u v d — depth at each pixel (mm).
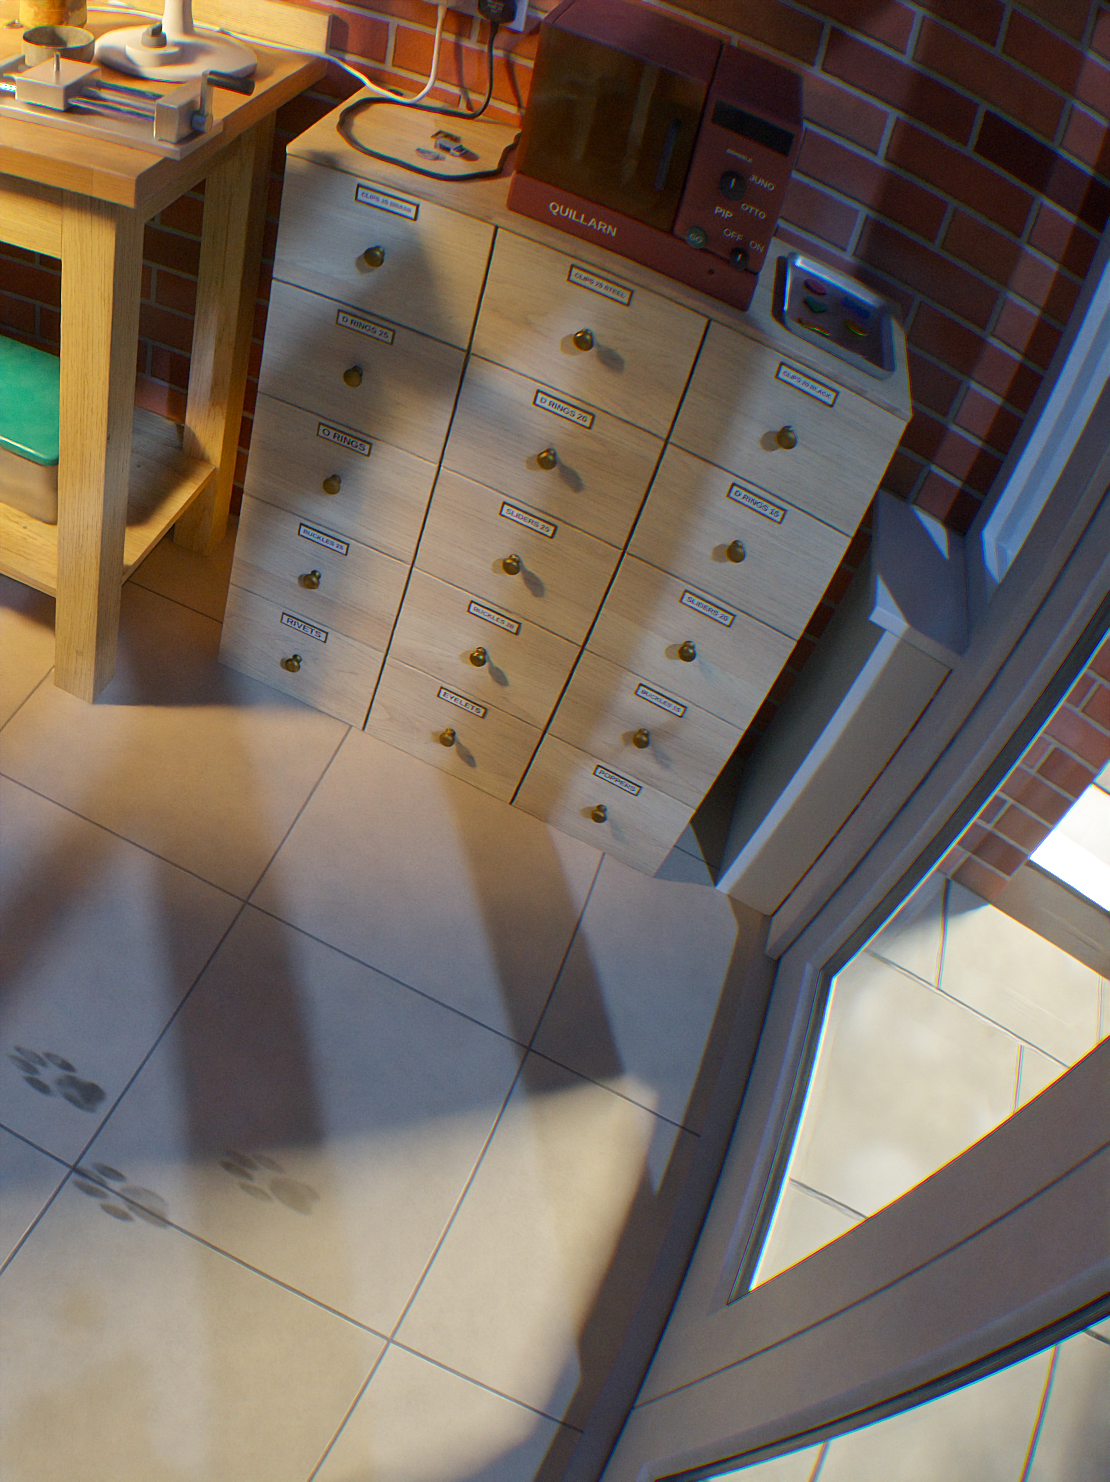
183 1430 1235
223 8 1465
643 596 1383
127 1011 1581
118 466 1580
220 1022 1566
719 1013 1526
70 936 1652
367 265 1319
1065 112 819
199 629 1998
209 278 1702
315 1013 1569
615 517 1338
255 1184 1425
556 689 1569
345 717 1862
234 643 1899
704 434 1186
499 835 1734
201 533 2072
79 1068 1532
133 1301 1338
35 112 1239
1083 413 1003
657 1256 1314
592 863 1697
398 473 1500
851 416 1044
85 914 1673
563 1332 1268
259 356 1897
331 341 1425
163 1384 1272
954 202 1017
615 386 1223
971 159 962
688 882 1667
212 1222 1397
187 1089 1509
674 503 1270
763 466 1159
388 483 1521
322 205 1297
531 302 1221
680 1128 1423
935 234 1065
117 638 1870
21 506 1890
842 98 1039
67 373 1470
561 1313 1284
